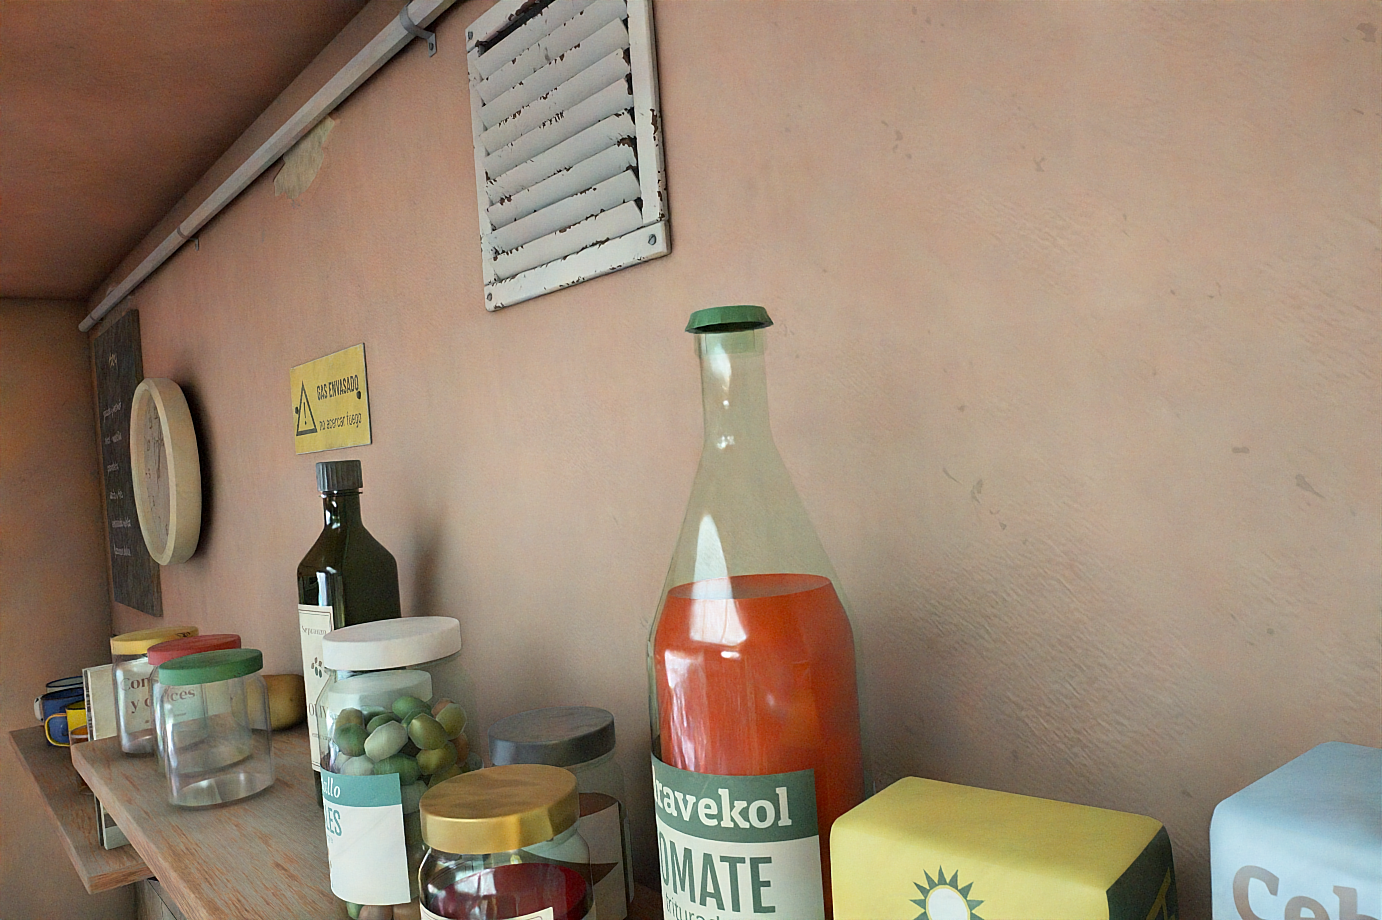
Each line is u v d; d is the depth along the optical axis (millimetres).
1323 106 287
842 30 425
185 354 1329
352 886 506
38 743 1607
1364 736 289
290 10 802
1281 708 307
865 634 437
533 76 597
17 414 1837
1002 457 379
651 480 549
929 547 408
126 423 1613
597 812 479
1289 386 300
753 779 328
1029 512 371
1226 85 307
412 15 696
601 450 585
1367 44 277
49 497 1866
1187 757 331
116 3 762
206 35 833
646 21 518
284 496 1041
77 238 1452
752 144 472
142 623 1682
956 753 404
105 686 1109
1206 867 328
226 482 1211
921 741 417
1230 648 318
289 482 1025
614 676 590
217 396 1218
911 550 415
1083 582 356
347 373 877
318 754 722
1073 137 348
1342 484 290
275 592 1088
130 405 1578
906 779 313
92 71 882
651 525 552
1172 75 320
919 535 411
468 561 725
